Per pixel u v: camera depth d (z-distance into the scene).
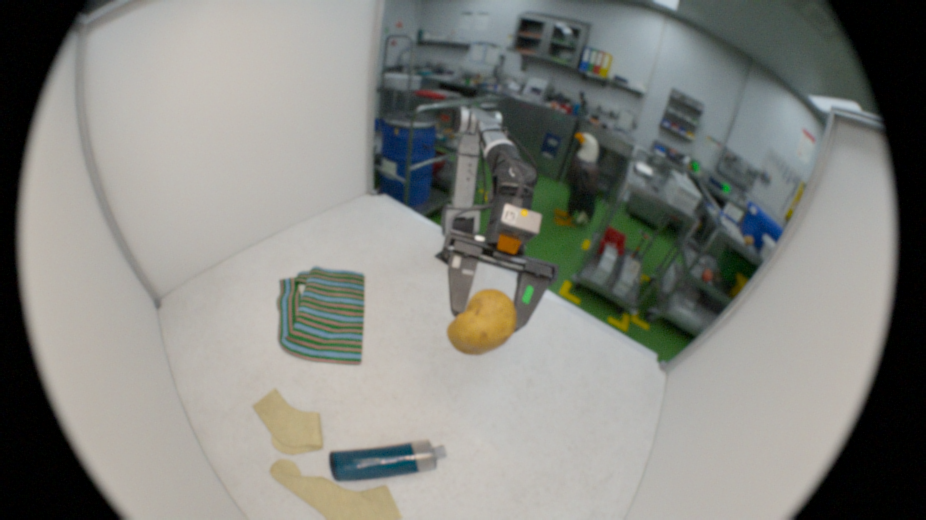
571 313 0.707
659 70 2.288
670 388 0.490
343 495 0.285
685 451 0.274
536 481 0.351
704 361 0.414
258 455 0.291
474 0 3.142
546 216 2.536
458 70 3.635
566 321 0.682
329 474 0.312
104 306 0.161
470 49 3.637
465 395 0.493
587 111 3.115
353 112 0.797
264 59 0.469
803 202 0.208
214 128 0.455
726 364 0.326
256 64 0.459
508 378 0.535
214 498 0.148
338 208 0.931
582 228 2.478
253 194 0.643
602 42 2.545
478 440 0.417
